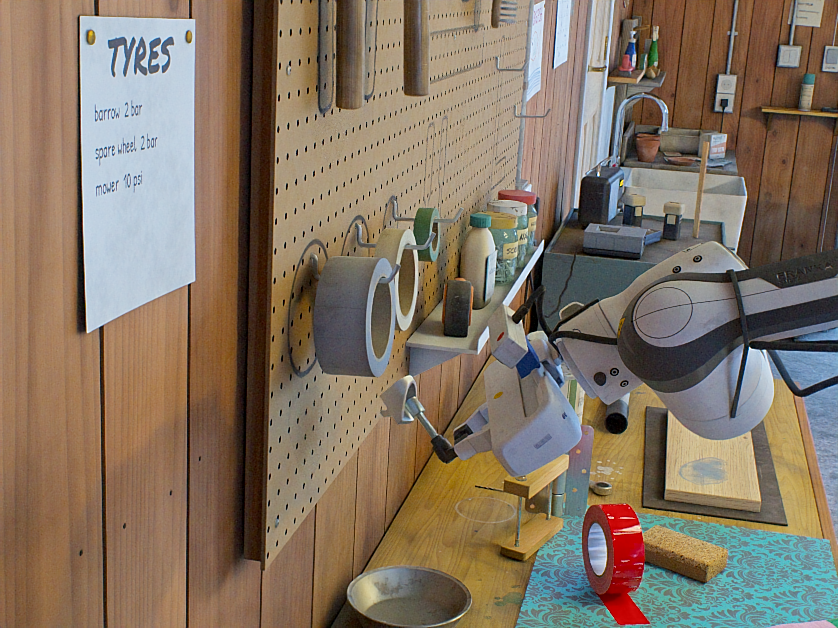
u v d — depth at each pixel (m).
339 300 1.083
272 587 1.219
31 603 0.738
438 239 1.436
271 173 1.004
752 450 2.029
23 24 0.658
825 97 6.059
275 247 1.026
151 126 0.824
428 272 1.677
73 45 0.712
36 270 0.700
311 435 1.198
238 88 0.976
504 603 1.535
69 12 0.704
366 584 1.508
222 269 0.986
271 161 1.002
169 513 0.934
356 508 1.533
